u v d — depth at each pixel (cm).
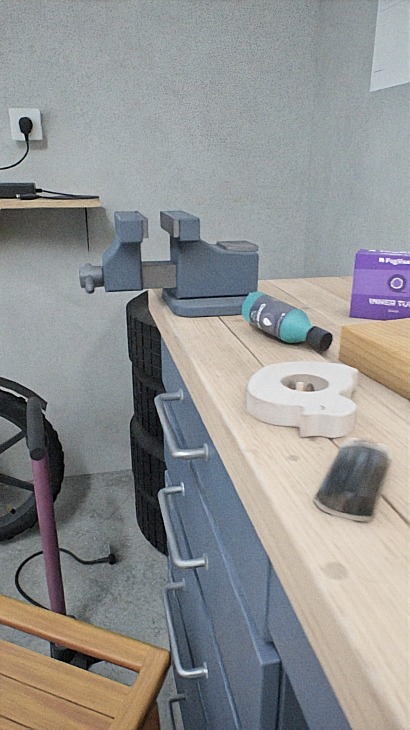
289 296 83.2
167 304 76.9
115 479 198.4
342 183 158.8
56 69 154.4
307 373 46.8
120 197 170.3
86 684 71.6
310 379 46.7
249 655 47.5
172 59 160.0
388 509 31.7
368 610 24.5
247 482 37.6
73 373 187.0
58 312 178.6
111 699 69.6
